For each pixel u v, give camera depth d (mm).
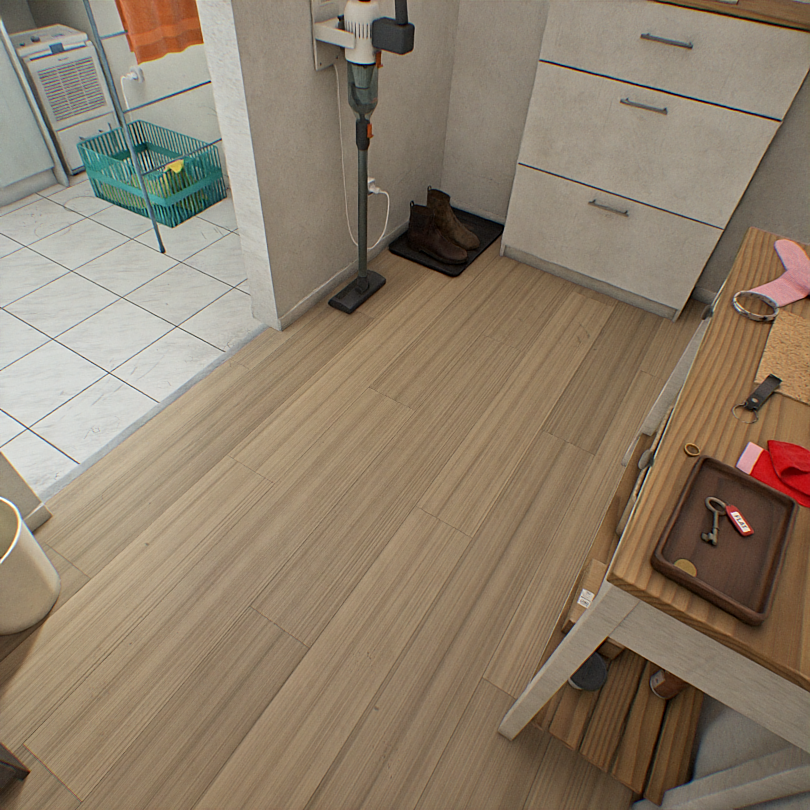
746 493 712
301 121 1712
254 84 1497
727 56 1641
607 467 1763
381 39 1520
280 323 2069
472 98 2380
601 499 1681
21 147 2480
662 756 1085
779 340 930
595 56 1821
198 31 2068
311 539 1538
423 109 2288
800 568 652
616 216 2113
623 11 1707
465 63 2303
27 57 2401
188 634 1350
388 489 1661
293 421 1813
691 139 1822
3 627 1283
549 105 1993
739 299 1008
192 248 2429
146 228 2514
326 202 2003
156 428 1762
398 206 2466
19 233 2432
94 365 1929
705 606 614
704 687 707
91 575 1433
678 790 995
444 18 2128
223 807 1129
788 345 922
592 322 2247
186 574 1450
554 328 2207
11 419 1752
